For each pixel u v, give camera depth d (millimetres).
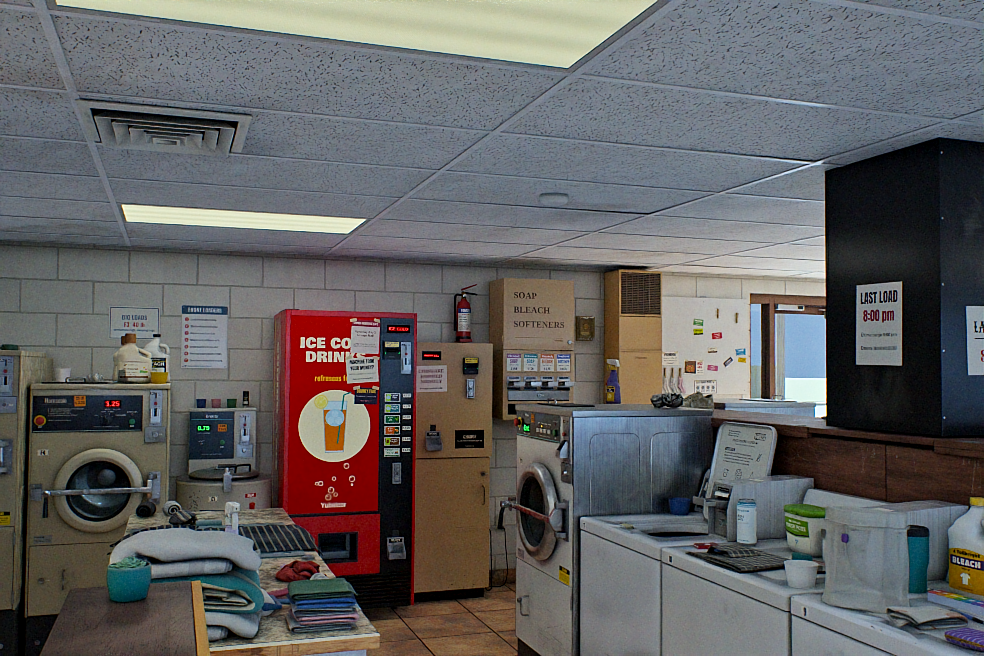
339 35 2075
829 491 3270
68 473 4602
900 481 2994
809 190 3803
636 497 3872
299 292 6088
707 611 2862
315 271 6126
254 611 2163
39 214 4581
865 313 3214
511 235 5157
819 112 2660
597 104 2597
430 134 2949
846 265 3313
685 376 7002
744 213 4384
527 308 6278
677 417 3953
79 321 5646
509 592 6224
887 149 3095
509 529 6513
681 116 2712
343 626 2237
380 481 5514
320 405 5417
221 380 5910
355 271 6214
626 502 3856
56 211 4482
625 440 3864
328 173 3540
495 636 5204
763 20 1961
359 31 2049
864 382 3215
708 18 1954
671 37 2067
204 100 2590
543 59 2226
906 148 3051
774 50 2142
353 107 2644
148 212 4509
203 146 3034
